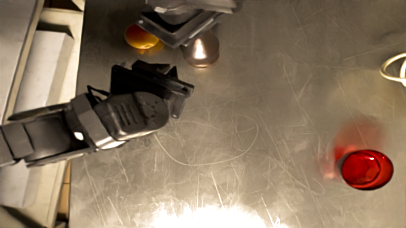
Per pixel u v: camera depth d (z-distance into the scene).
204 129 0.817
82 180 0.811
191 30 0.558
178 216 0.801
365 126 0.814
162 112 0.526
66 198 1.647
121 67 0.603
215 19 0.575
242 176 0.807
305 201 0.801
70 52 1.467
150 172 0.810
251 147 0.813
